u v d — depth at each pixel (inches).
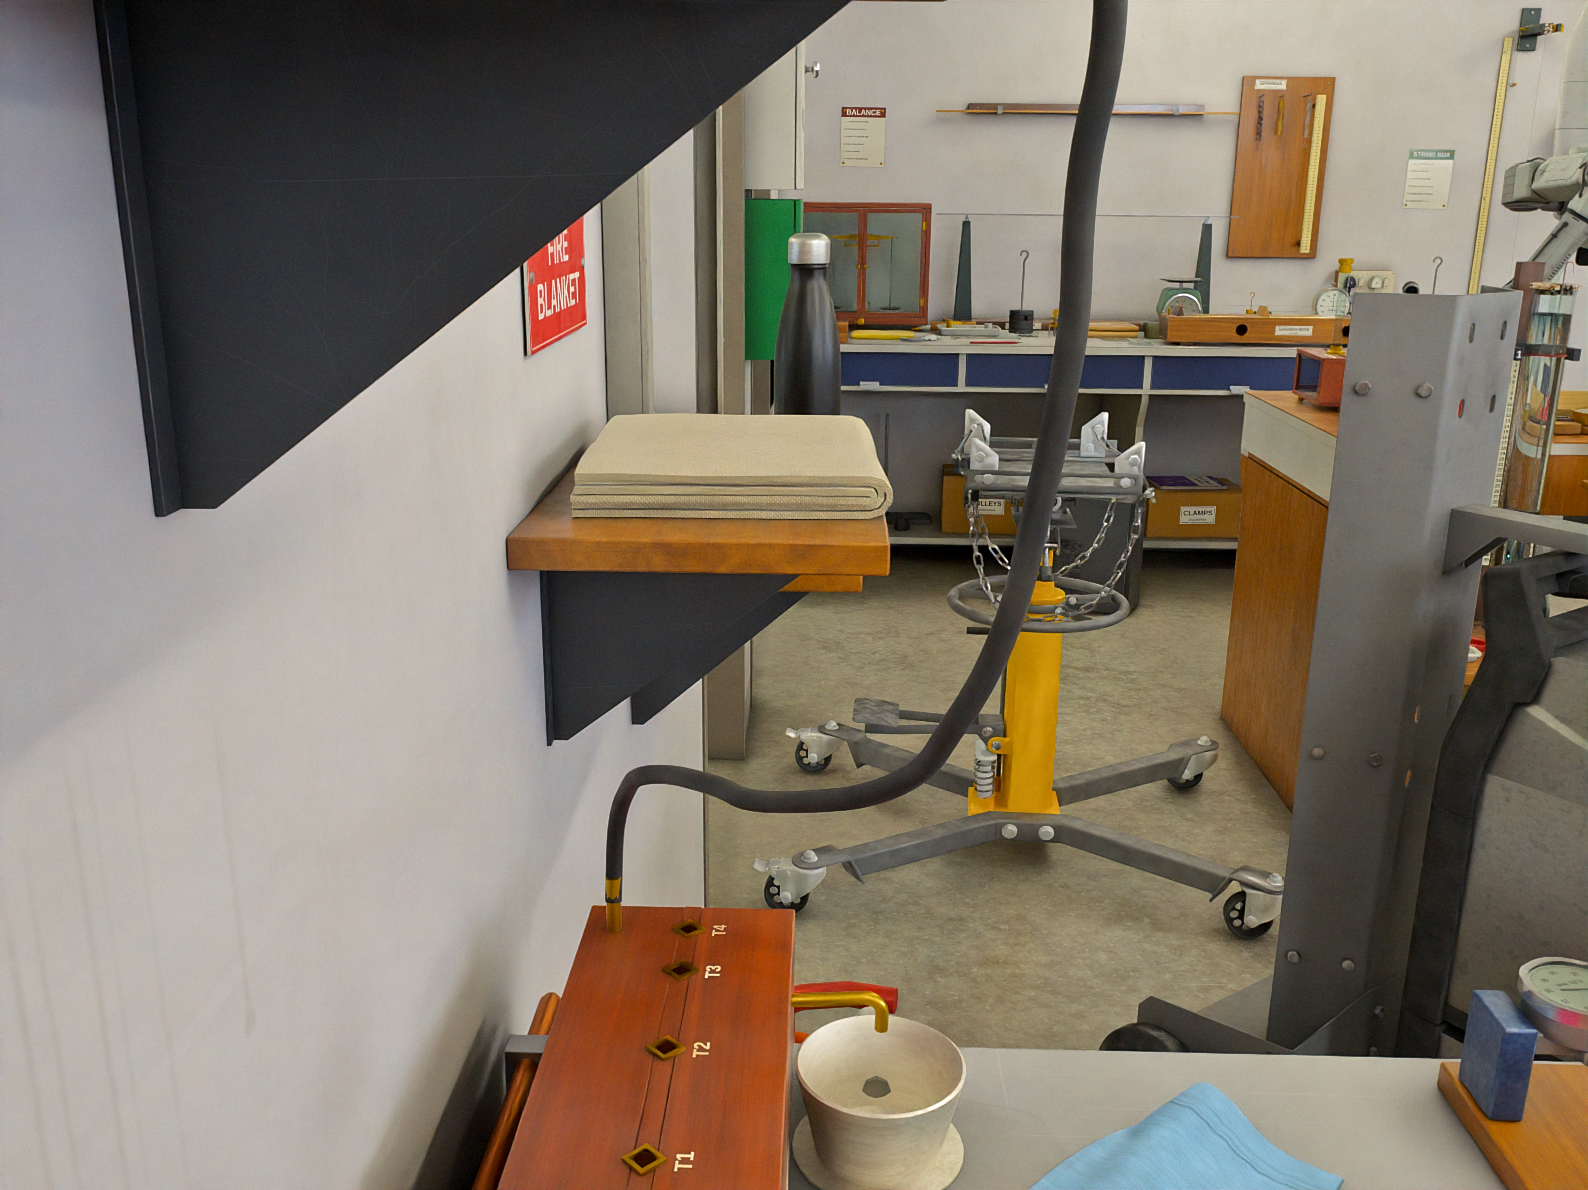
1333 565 64.90
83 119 13.44
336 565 20.59
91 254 13.63
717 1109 23.11
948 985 89.93
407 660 24.17
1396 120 182.31
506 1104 27.80
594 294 42.73
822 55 182.04
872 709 107.04
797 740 129.59
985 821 104.24
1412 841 69.16
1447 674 67.31
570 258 37.77
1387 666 65.40
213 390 15.01
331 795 20.53
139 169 14.31
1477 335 61.86
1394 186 184.61
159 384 14.81
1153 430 194.50
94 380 13.72
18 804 12.54
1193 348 166.04
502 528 31.10
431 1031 26.04
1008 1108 29.42
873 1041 29.15
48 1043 13.09
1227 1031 70.17
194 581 15.96
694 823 79.17
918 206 175.99
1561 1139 27.64
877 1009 27.14
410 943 24.61
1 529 12.21
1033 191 186.05
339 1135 21.11
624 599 35.73
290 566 18.82
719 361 75.33
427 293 14.66
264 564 17.95
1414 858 69.68
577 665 36.27
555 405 36.91
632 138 14.17
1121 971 91.72
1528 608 57.82
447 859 26.96
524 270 32.39
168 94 14.18
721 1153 22.06
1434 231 186.06
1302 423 114.13
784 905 98.75
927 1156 26.96
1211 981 90.65
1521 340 97.63
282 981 18.77
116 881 14.30
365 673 21.97
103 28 13.63
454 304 14.68
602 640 36.06
